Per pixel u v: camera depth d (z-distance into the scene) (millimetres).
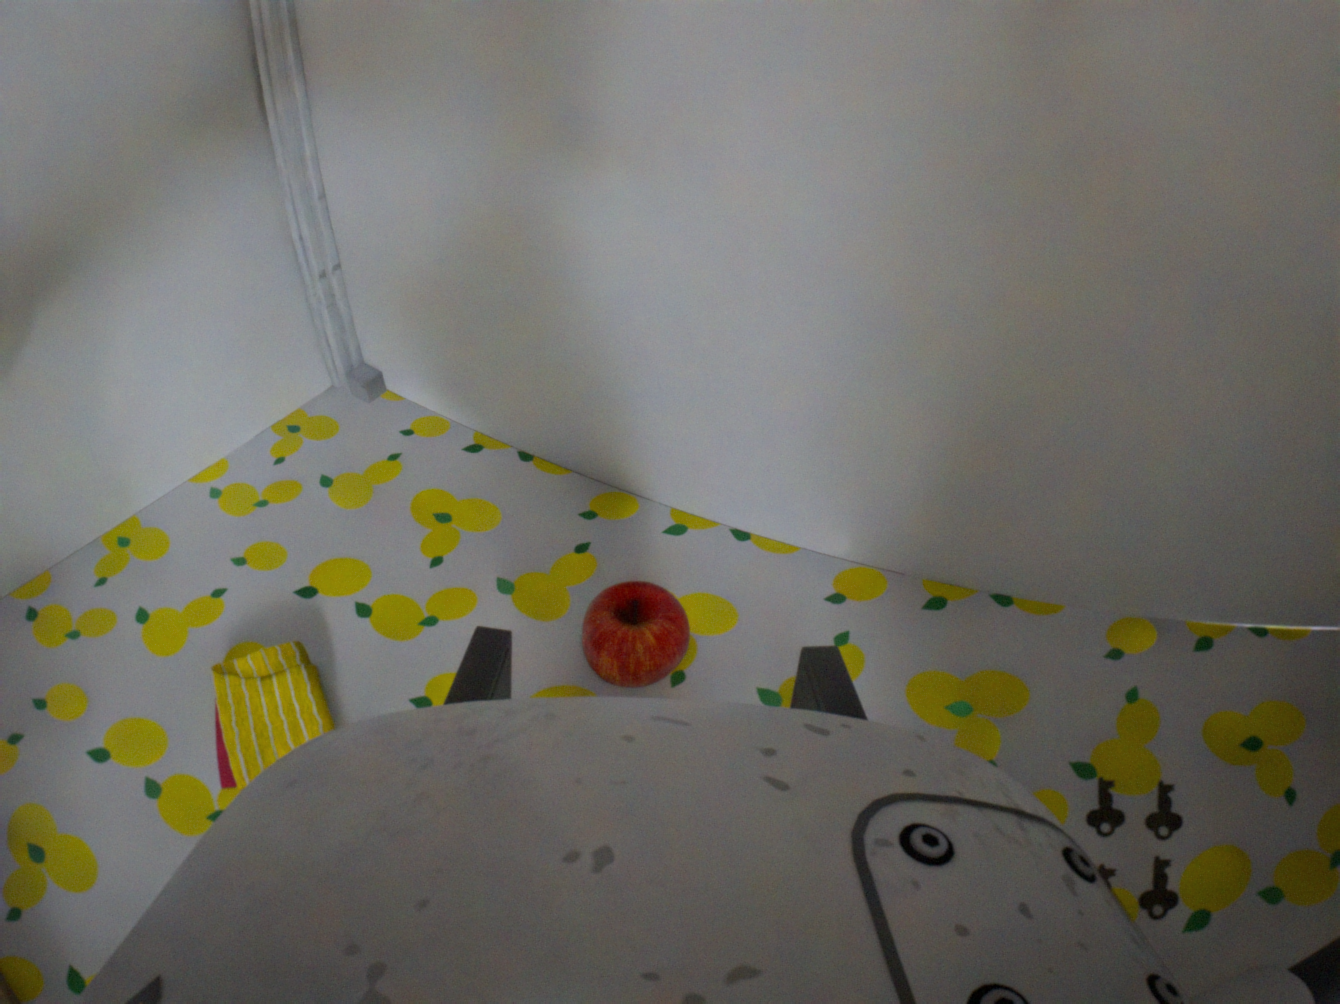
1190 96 277
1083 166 312
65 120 422
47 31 403
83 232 439
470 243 539
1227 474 299
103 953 124
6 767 210
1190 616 323
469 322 569
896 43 345
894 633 381
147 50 480
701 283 443
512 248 517
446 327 587
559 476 557
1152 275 305
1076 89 306
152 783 243
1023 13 310
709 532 490
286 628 385
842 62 362
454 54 493
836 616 402
